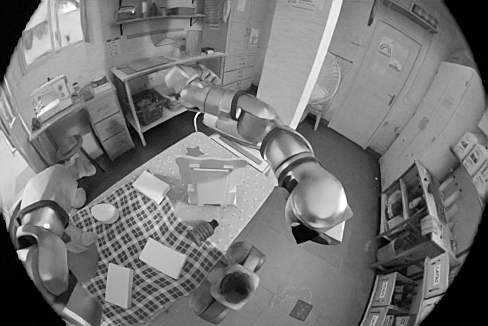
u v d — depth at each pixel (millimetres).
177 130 1873
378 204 1463
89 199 1000
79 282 141
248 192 458
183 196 414
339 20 1491
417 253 724
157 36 1438
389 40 1200
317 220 148
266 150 246
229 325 605
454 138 618
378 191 1618
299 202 164
